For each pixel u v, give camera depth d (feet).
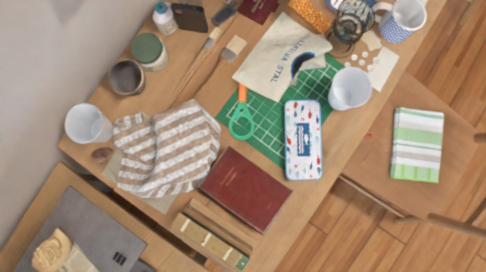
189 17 3.463
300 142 3.589
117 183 3.607
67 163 4.326
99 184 4.758
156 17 3.476
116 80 3.588
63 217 3.725
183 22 3.601
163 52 3.573
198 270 3.809
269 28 3.787
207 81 3.629
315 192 3.630
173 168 3.442
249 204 3.472
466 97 6.323
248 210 3.466
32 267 3.669
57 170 3.919
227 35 3.797
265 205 3.470
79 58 3.307
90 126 3.672
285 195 3.479
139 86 3.443
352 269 6.027
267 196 3.479
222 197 3.479
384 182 4.694
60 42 2.927
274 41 3.758
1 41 2.342
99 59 3.626
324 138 3.684
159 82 3.747
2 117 2.799
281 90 3.646
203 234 3.167
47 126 3.481
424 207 4.658
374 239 6.077
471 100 6.317
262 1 3.780
